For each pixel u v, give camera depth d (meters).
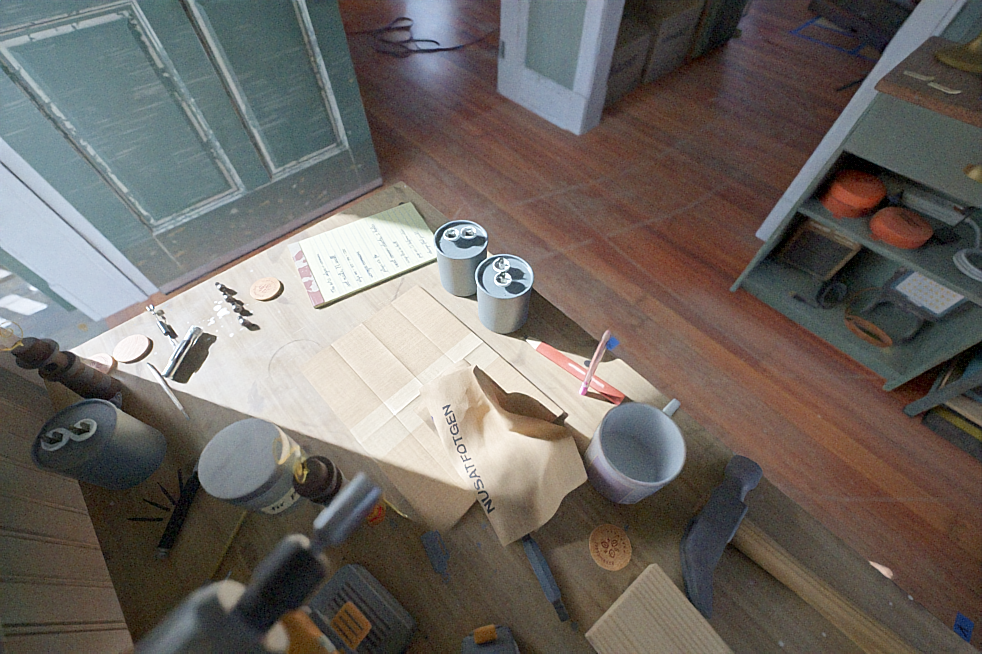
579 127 2.209
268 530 0.394
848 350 1.476
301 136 1.593
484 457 0.417
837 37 2.938
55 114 1.121
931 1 1.113
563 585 0.370
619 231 1.835
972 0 1.073
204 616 0.157
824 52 2.808
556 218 1.880
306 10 1.350
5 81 1.020
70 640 0.338
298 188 1.712
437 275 0.572
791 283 1.559
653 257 1.749
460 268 0.504
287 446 0.360
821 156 1.488
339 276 0.564
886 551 1.141
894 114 1.005
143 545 0.386
